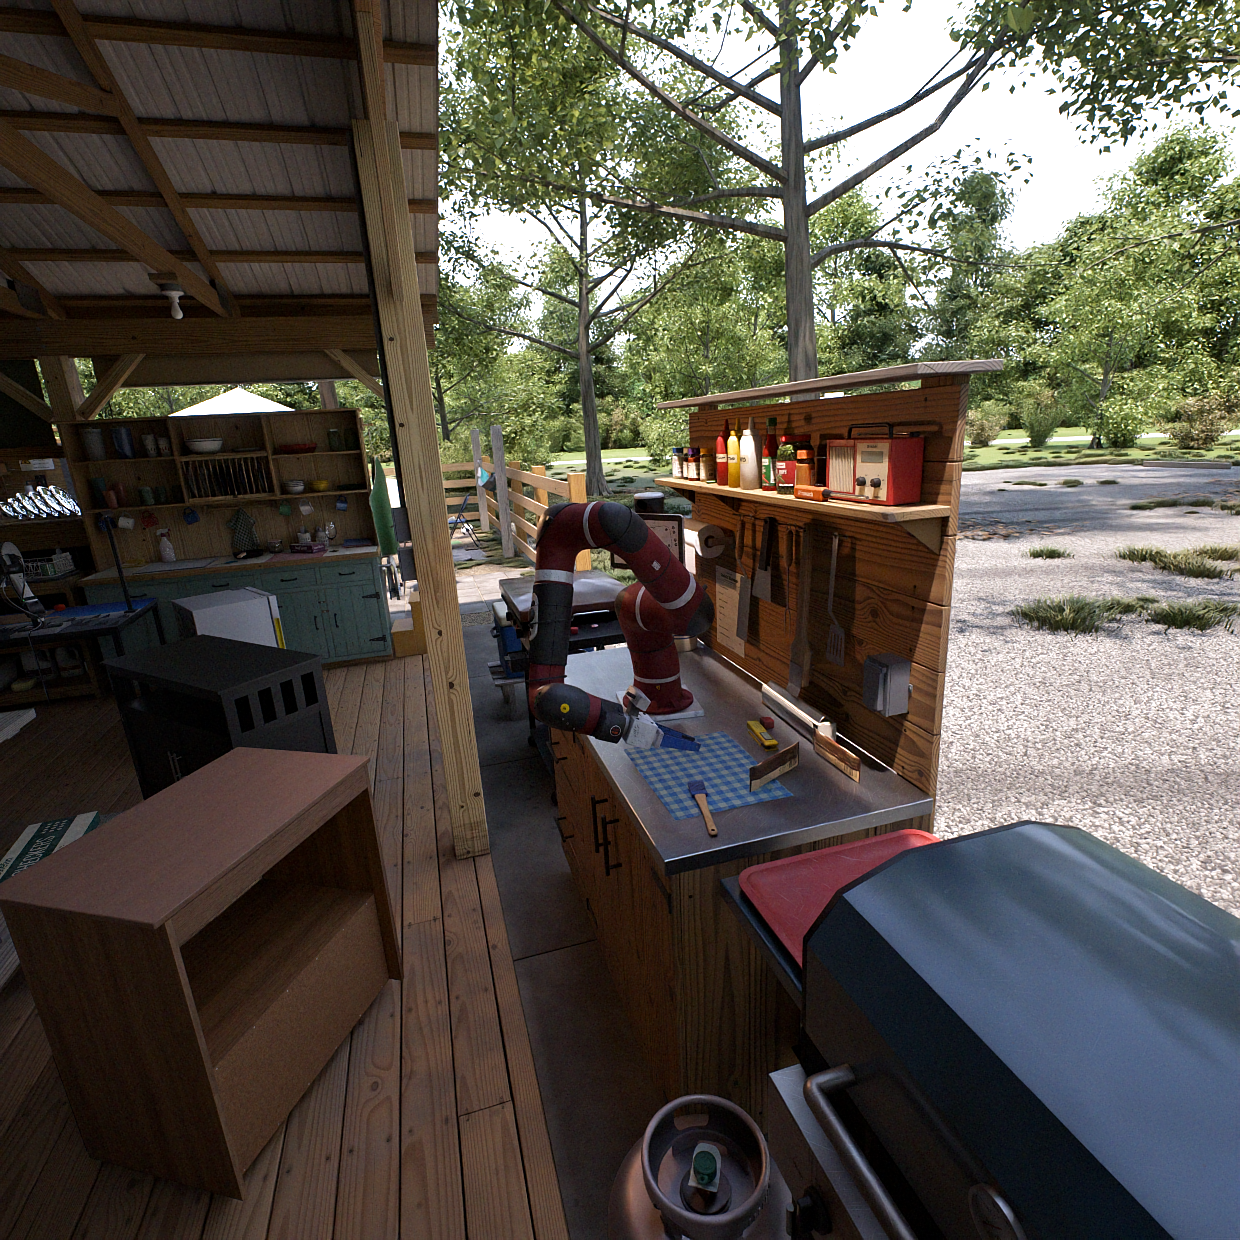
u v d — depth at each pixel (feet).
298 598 17.193
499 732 13.507
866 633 5.331
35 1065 6.690
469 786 9.245
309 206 14.967
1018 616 18.898
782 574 6.457
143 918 4.500
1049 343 162.401
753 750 5.702
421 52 11.690
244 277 17.332
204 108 12.329
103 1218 5.307
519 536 33.702
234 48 11.147
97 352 16.405
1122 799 9.993
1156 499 38.563
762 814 4.768
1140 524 31.374
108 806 11.577
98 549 16.777
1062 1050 2.101
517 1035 6.669
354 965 6.687
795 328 31.020
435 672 8.723
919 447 4.410
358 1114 5.989
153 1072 5.035
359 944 6.757
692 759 5.605
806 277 30.425
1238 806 9.656
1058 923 2.526
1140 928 2.480
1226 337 141.492
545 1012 6.910
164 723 10.067
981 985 2.363
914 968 2.507
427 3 10.996
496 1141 5.685
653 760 5.630
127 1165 5.492
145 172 13.583
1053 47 25.163
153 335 16.627
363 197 7.238
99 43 10.891
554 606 5.018
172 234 15.434
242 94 12.162
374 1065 6.449
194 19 10.724
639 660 6.427
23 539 16.922
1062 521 33.397
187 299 17.727
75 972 4.934
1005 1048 2.164
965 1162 2.118
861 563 5.274
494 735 13.385
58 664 17.139
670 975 4.732
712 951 4.678
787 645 6.546
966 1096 2.164
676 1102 4.264
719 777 5.296
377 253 7.399
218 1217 5.259
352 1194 5.358
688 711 6.415
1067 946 2.417
